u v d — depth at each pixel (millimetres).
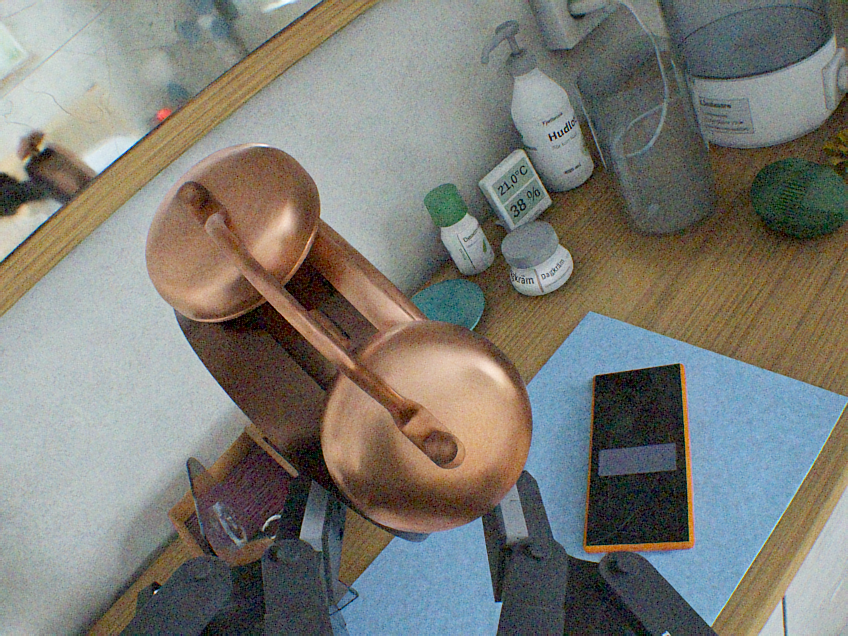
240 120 571
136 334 566
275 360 155
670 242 593
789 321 468
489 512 161
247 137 580
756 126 604
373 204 686
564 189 730
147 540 627
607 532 410
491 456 140
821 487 371
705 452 426
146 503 617
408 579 468
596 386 500
